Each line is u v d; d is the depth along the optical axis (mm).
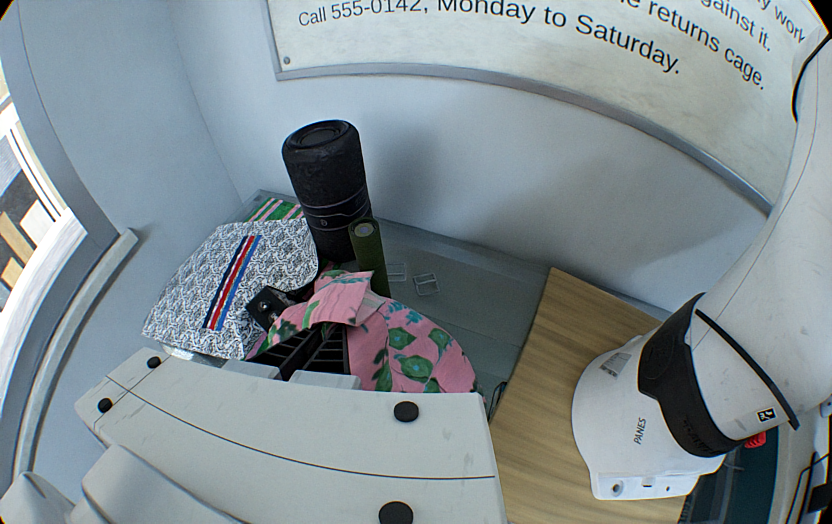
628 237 253
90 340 248
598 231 270
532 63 171
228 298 306
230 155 447
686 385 92
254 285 318
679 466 91
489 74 193
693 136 133
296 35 216
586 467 171
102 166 224
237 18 208
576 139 210
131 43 167
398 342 236
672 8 68
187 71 298
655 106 140
